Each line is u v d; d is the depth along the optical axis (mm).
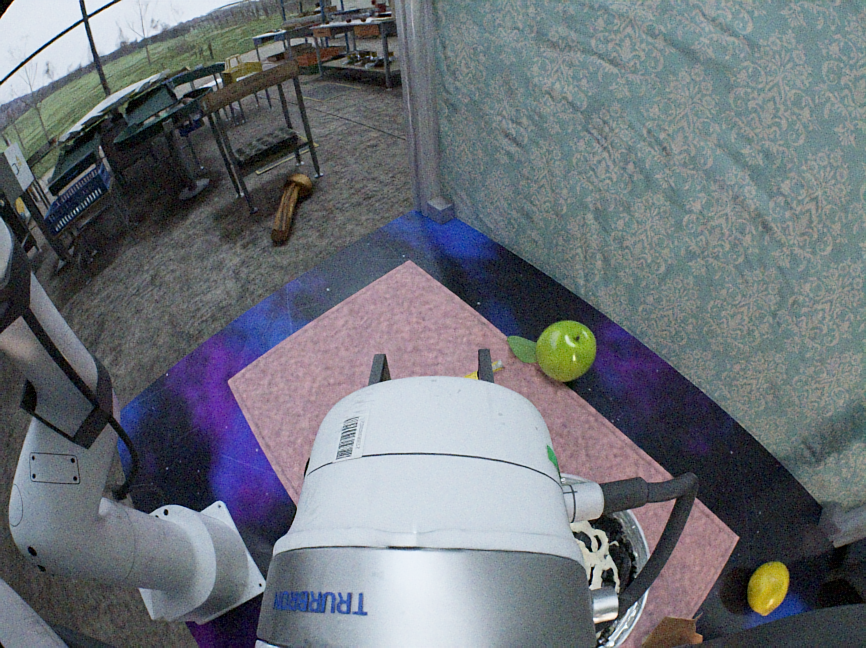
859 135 111
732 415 402
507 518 67
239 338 521
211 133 3468
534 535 57
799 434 304
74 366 137
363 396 99
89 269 2023
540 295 550
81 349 147
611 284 480
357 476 77
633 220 391
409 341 502
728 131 231
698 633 227
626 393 444
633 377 457
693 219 323
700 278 355
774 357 308
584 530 307
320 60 4191
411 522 65
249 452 411
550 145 418
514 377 463
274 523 357
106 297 1781
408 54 441
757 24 133
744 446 374
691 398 430
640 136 315
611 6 230
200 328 1567
